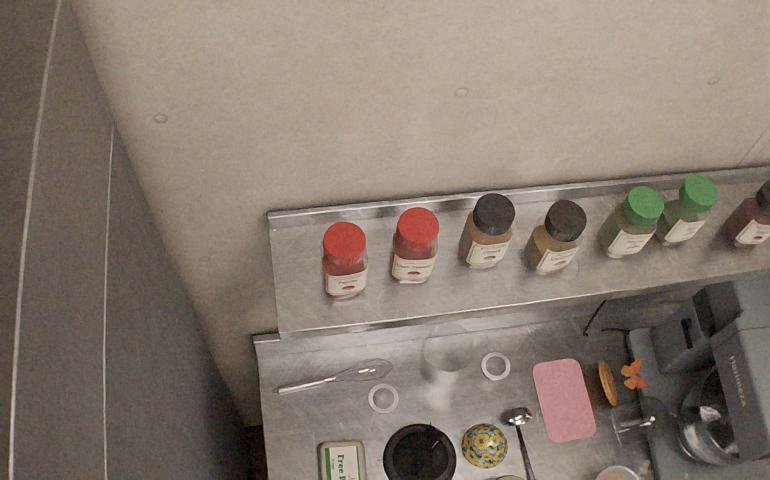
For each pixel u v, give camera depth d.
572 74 0.960
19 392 0.462
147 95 0.866
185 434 1.126
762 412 1.242
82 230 0.673
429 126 1.020
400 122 1.002
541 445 1.615
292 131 0.982
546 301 1.142
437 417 1.636
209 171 1.033
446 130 1.035
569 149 1.129
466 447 1.581
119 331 0.780
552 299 1.139
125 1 0.728
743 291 1.364
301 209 1.151
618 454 1.612
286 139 0.995
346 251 1.006
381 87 0.928
